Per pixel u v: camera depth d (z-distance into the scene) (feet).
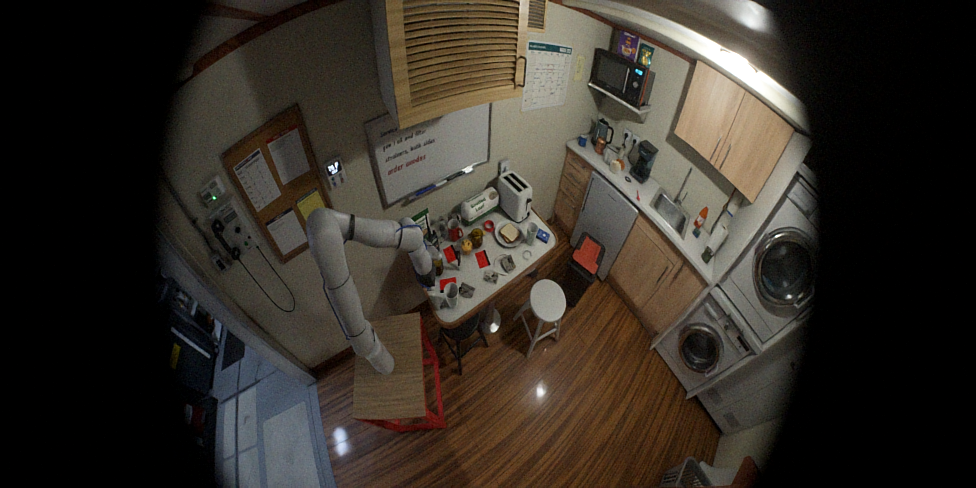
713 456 2.761
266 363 4.217
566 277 5.922
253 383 3.685
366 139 2.997
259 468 2.409
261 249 2.400
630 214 5.135
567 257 7.585
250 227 2.082
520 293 6.676
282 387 3.979
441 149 3.967
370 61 2.422
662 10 1.282
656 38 3.655
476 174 4.912
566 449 3.957
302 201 2.644
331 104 2.359
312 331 3.935
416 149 3.640
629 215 5.174
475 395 4.847
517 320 6.133
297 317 3.484
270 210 2.281
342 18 1.856
